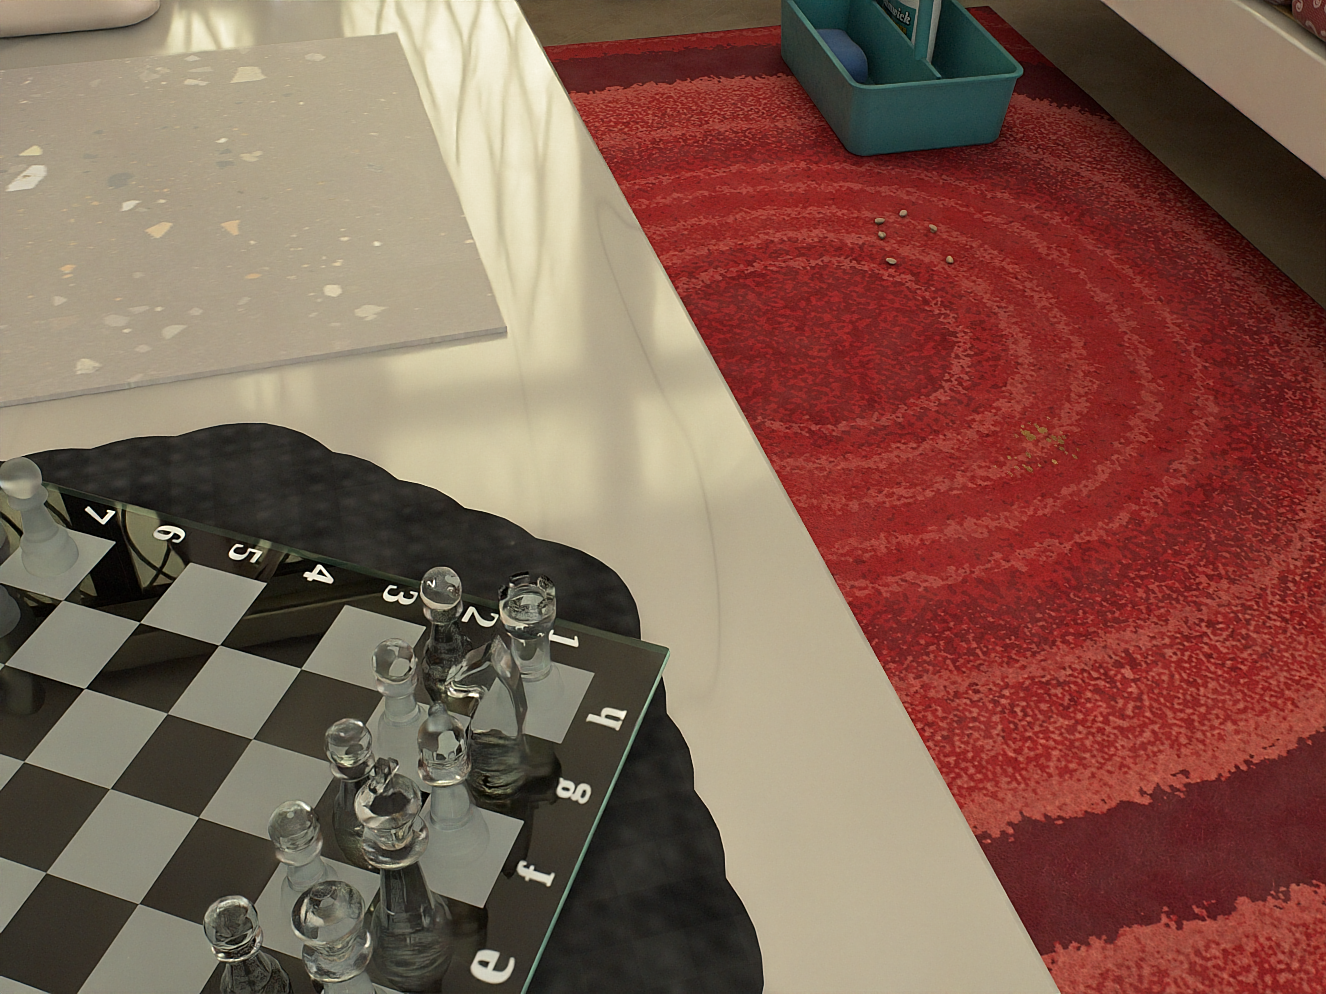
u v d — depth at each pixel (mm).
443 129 736
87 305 600
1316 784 979
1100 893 908
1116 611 1100
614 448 543
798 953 384
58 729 420
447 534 501
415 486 519
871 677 459
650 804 416
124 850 389
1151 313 1416
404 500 514
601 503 519
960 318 1400
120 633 449
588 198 686
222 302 605
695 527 511
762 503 522
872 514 1177
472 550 495
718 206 1552
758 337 1365
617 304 618
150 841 392
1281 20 1286
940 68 1812
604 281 631
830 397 1297
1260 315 1419
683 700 450
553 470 533
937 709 1020
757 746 436
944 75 1801
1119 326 1397
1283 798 969
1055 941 881
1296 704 1033
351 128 727
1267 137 1724
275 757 414
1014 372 1334
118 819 397
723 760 432
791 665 462
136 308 599
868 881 401
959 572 1128
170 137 714
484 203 680
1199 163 1669
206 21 828
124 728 421
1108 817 953
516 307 614
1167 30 1426
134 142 709
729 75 1801
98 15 796
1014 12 1991
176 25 823
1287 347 1378
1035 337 1379
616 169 1608
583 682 439
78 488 513
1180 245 1517
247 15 836
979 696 1031
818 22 1837
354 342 585
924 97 1603
